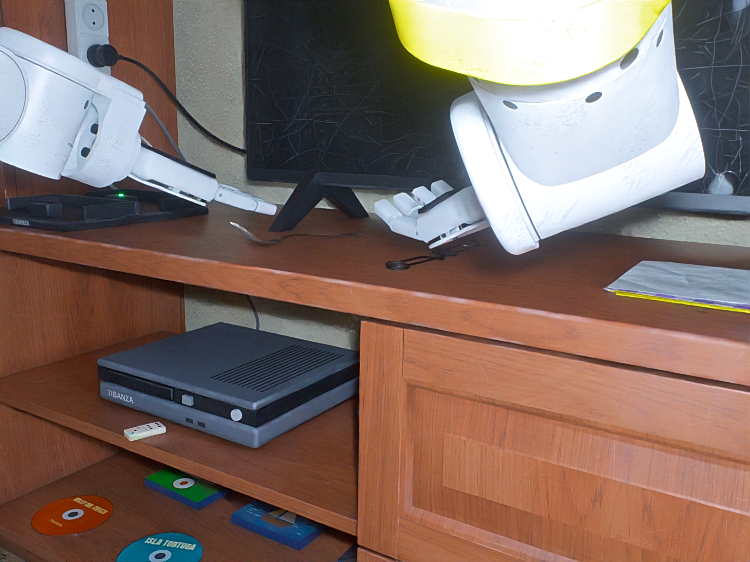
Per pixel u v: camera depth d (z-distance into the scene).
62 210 1.004
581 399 0.533
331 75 0.933
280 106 0.986
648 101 0.262
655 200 0.743
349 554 1.005
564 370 0.536
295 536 1.046
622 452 0.529
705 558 0.505
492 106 0.266
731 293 0.588
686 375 0.501
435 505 0.630
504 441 0.577
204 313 1.465
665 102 0.272
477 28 0.200
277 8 0.961
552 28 0.191
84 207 0.900
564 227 0.332
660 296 0.579
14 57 0.487
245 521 1.087
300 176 0.989
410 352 0.608
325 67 0.936
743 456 0.479
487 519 0.602
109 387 1.004
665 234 0.957
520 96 0.244
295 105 0.972
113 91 0.579
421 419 0.622
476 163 0.310
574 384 0.534
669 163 0.302
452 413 0.602
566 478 0.551
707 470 0.499
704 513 0.500
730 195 0.705
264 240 0.832
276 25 0.967
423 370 0.604
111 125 0.588
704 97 0.702
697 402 0.489
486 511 0.599
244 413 0.869
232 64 1.313
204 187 0.671
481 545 0.603
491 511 0.596
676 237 0.950
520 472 0.572
